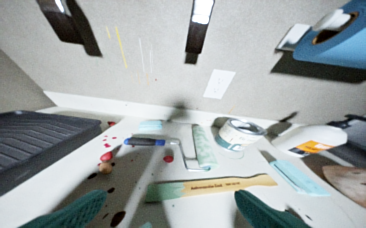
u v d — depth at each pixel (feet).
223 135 0.898
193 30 0.564
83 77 1.057
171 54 0.819
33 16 0.720
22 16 0.726
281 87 0.938
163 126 1.220
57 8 0.543
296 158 0.957
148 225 0.366
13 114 0.840
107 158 0.646
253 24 0.646
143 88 1.089
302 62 0.775
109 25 0.718
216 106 1.181
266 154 0.958
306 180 0.635
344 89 0.897
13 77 1.015
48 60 0.954
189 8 0.620
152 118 1.379
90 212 0.178
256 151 0.982
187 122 1.372
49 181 0.522
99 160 0.674
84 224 0.169
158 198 0.502
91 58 0.903
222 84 0.952
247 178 0.685
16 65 1.015
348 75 0.812
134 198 0.498
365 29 0.396
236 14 0.621
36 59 0.958
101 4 0.643
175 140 0.987
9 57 0.966
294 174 0.669
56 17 0.572
